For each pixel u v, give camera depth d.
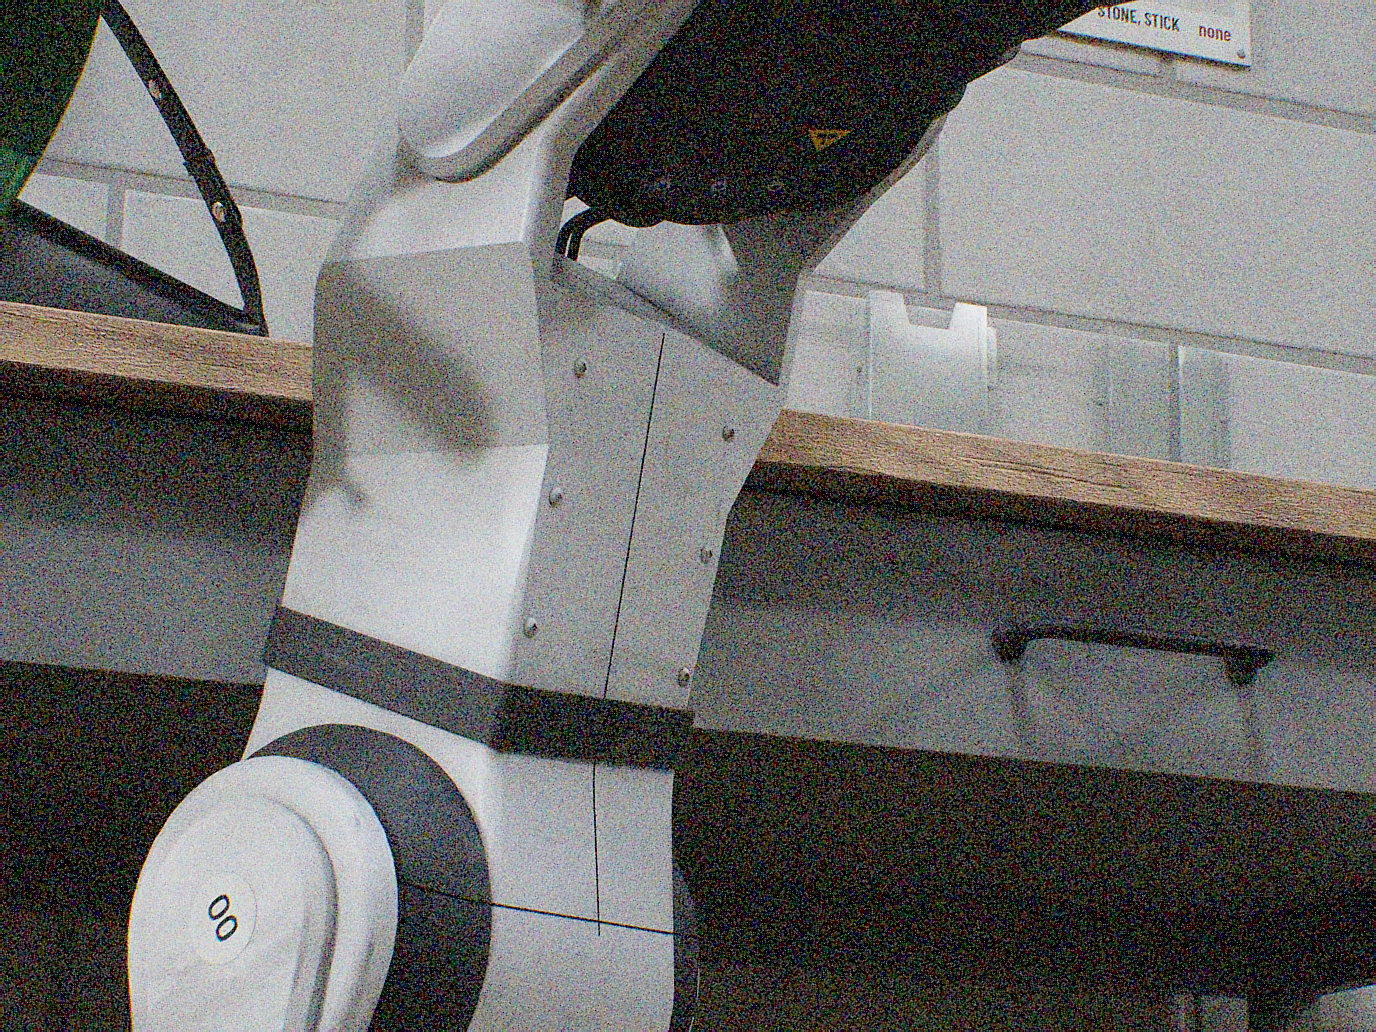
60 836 1.970
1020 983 2.255
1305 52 2.559
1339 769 1.722
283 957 1.006
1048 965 2.203
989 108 2.432
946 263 2.382
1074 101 2.463
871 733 1.622
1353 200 2.541
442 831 1.028
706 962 2.170
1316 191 2.529
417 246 1.075
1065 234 2.429
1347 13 2.585
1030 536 1.686
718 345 1.180
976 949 2.185
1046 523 1.700
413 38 2.264
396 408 1.094
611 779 1.091
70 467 1.499
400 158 1.089
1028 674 1.665
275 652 1.107
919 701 1.637
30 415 1.498
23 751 1.722
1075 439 2.386
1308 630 1.737
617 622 1.091
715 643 1.602
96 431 1.509
